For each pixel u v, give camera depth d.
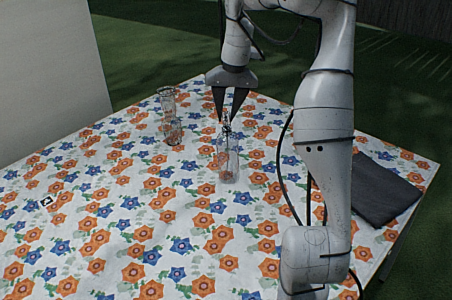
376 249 0.872
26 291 0.806
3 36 1.152
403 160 1.175
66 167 1.239
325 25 0.515
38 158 1.299
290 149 1.260
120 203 1.068
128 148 1.319
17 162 1.285
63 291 0.808
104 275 0.848
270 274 0.835
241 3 0.735
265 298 0.781
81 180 1.171
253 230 0.955
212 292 0.801
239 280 0.825
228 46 0.821
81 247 0.926
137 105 1.615
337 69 0.458
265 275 0.833
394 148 1.237
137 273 0.852
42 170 1.231
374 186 1.062
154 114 1.530
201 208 1.036
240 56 0.829
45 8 1.224
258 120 1.440
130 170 1.204
